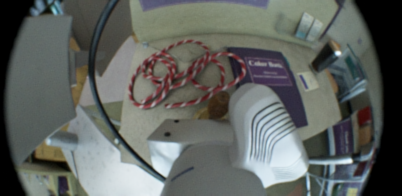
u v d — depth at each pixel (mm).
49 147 589
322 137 932
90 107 1298
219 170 51
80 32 55
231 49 302
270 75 266
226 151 67
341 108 1013
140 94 288
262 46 334
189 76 273
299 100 236
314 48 801
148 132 251
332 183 469
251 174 50
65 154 350
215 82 287
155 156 101
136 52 350
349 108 943
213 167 53
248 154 50
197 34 361
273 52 298
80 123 418
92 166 341
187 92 281
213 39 348
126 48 1665
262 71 271
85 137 390
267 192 828
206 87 265
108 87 1392
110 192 303
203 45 325
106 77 1466
